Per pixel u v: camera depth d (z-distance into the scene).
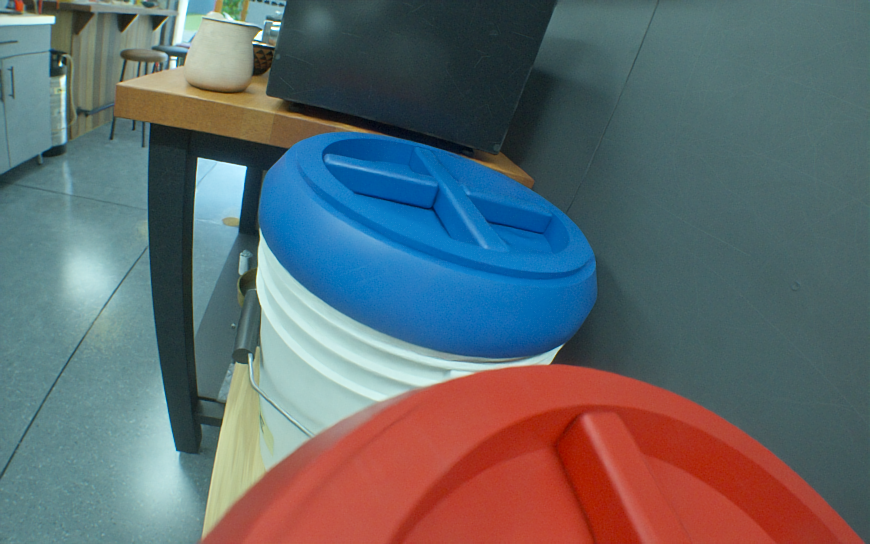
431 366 0.242
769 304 0.222
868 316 0.154
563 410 0.135
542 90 0.586
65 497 0.616
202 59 0.432
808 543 0.103
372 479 0.090
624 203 0.390
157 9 2.540
